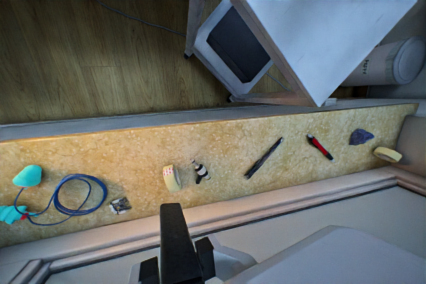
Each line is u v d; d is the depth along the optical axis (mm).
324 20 310
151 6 807
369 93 1198
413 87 968
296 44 310
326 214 356
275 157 387
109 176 302
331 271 63
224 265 90
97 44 798
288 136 378
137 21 811
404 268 61
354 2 314
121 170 305
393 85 1058
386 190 426
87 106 865
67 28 753
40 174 262
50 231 305
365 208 367
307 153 409
